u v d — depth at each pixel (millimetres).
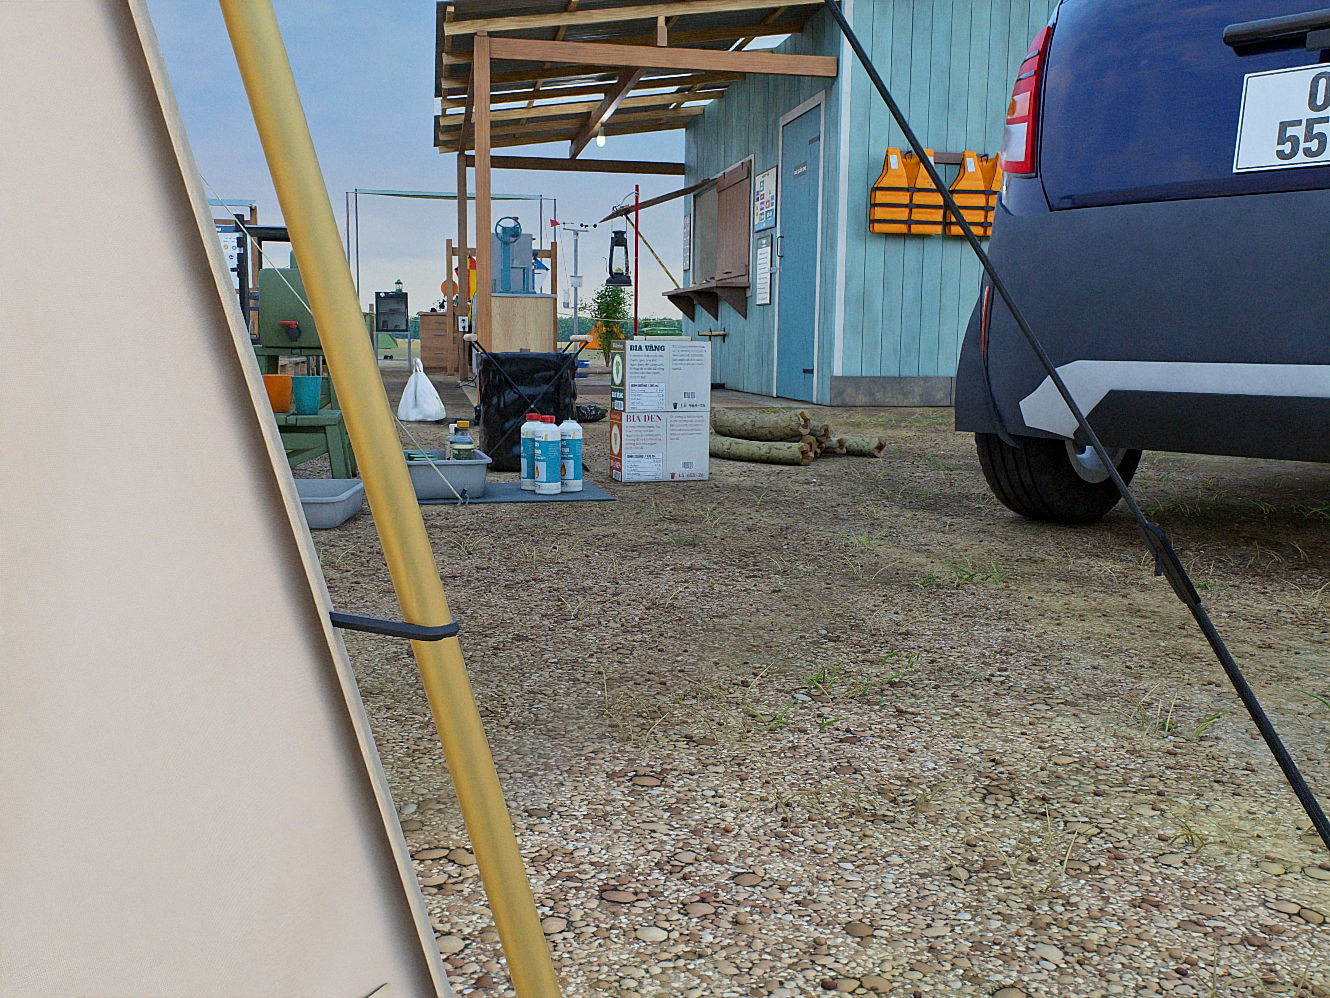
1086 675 1572
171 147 424
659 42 7705
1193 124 2171
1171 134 2199
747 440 4366
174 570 394
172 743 380
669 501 3244
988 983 811
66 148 385
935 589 2100
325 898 437
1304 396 2057
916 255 8213
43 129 379
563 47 7624
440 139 11449
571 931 876
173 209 421
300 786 431
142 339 400
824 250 8300
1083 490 2851
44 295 371
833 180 8099
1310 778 1204
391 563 456
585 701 1435
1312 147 2020
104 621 367
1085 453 3021
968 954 849
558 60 7629
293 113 427
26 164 372
